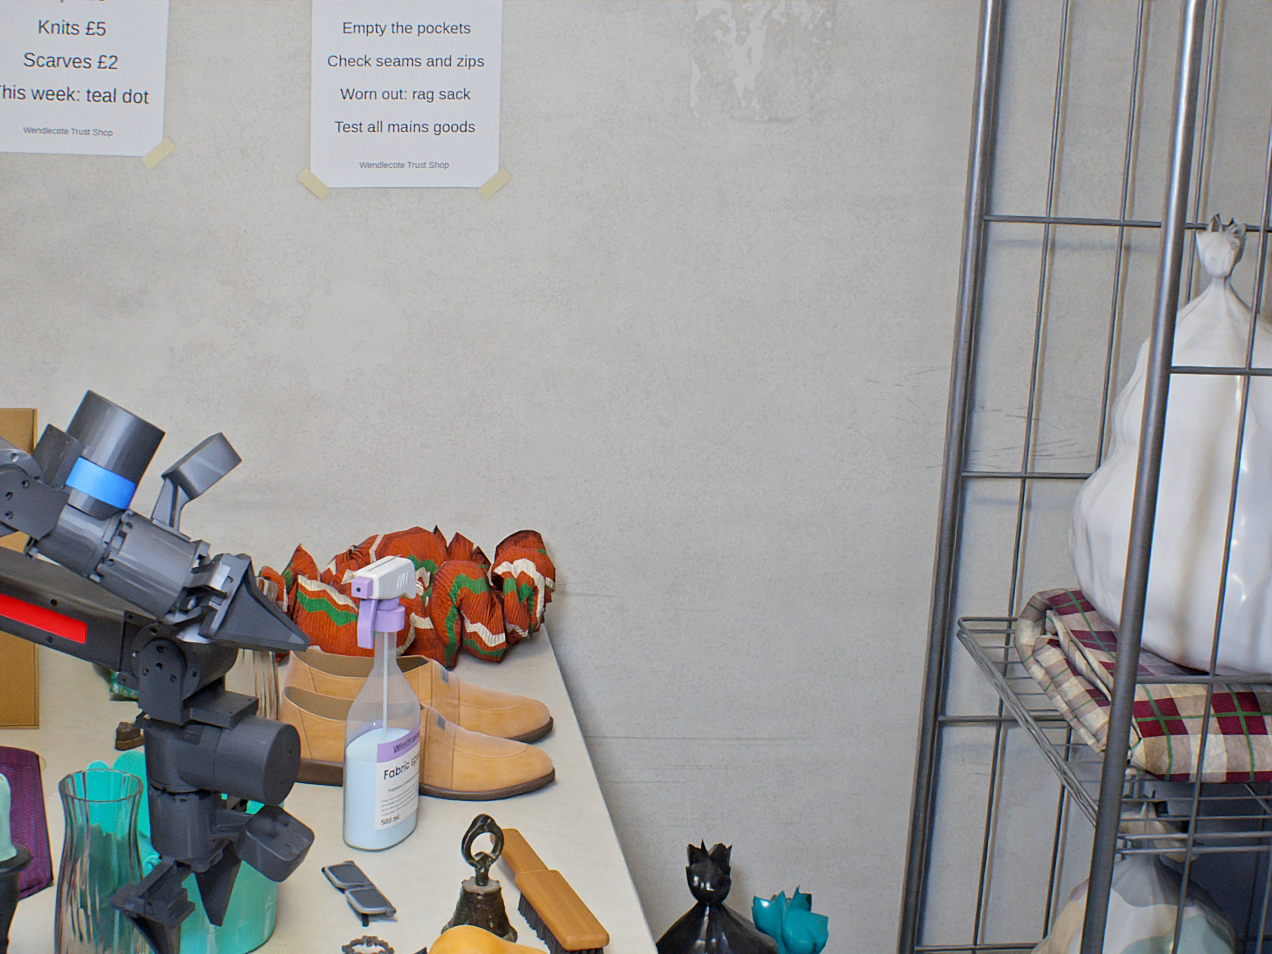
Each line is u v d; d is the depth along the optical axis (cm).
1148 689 295.8
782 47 326.0
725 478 339.3
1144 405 266.2
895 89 329.1
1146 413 266.1
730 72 325.9
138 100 317.2
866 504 342.7
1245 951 367.5
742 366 335.8
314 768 278.4
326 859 262.5
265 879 242.5
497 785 278.0
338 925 249.4
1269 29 333.3
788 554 343.1
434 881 259.5
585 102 324.6
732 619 344.4
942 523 338.7
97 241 321.1
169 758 215.0
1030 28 329.3
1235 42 333.2
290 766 216.1
